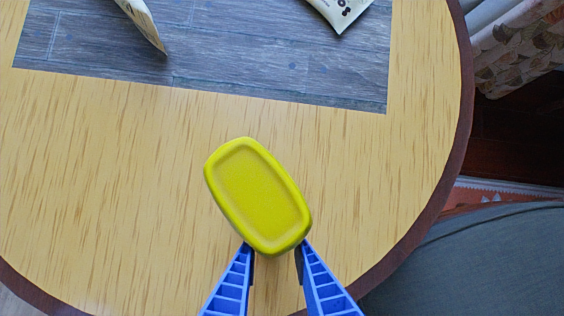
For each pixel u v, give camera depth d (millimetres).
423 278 465
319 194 300
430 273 467
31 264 272
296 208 153
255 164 156
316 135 310
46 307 268
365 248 295
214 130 304
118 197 287
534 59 757
